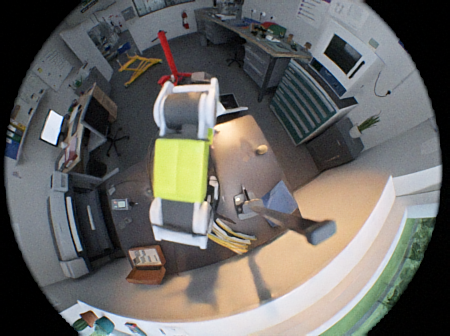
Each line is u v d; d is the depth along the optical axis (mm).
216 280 384
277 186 542
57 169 689
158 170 145
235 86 1738
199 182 144
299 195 1053
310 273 219
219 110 314
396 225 124
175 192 146
